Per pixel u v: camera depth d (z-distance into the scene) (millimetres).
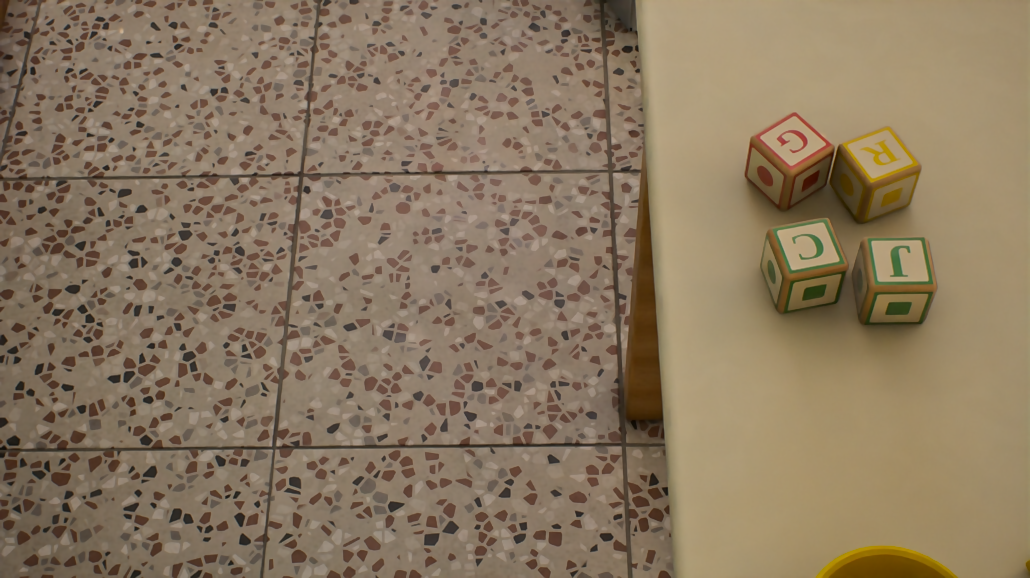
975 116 860
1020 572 700
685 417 751
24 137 1502
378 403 1317
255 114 1512
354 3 1599
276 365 1341
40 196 1458
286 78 1539
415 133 1493
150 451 1295
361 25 1580
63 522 1258
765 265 789
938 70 880
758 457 738
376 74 1540
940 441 740
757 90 875
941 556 706
